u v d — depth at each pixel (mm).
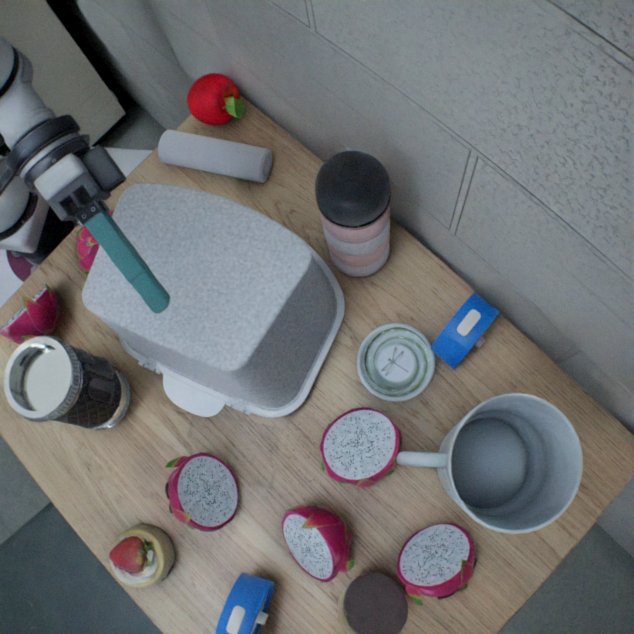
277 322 595
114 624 960
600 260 489
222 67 869
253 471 744
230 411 765
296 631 691
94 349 805
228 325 584
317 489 731
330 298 734
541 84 376
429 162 607
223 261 604
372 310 777
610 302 529
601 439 706
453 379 745
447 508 709
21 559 1003
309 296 641
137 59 1266
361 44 516
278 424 755
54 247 886
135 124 1751
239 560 719
